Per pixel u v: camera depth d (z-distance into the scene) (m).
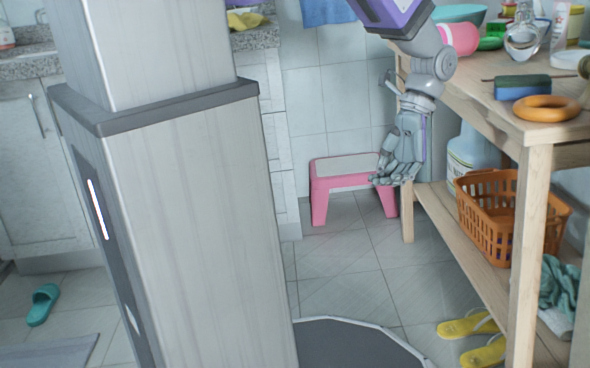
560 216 1.262
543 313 1.131
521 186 0.860
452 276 1.708
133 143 0.511
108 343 1.594
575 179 1.452
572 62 1.059
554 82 0.998
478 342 1.420
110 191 0.535
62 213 1.854
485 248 1.372
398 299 1.630
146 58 0.518
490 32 1.413
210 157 0.565
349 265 1.835
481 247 1.401
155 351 0.640
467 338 1.439
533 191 0.842
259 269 0.650
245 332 0.666
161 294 0.578
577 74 1.020
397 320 1.540
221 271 0.616
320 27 2.090
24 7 1.988
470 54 1.285
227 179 0.585
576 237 1.486
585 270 0.746
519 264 0.908
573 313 1.074
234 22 1.677
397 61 1.651
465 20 1.412
